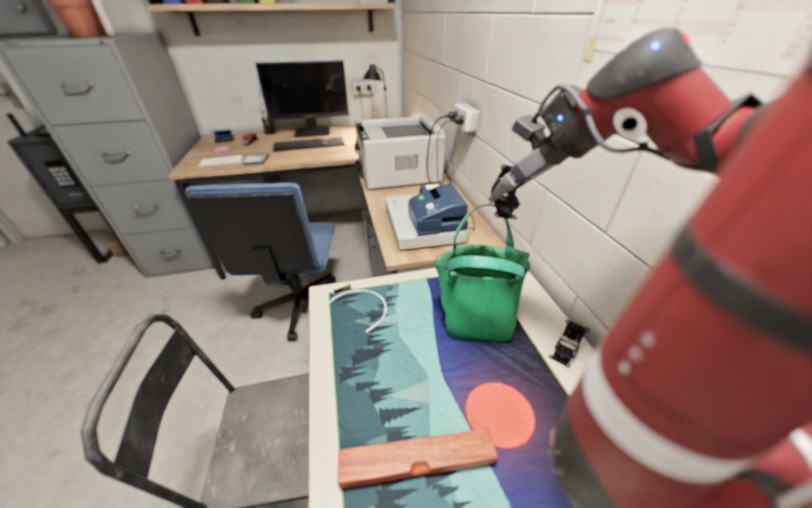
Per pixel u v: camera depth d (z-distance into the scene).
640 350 0.201
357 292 0.990
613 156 0.703
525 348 0.821
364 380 0.754
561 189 0.881
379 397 0.720
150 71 1.754
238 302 2.021
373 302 0.955
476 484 0.587
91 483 1.249
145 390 0.745
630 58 0.408
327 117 2.334
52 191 2.007
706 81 0.396
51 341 1.792
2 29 1.739
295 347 1.747
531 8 0.893
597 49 0.702
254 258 1.432
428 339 0.846
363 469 0.578
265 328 1.853
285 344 1.763
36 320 1.916
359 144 1.647
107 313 1.956
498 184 0.623
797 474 0.257
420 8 1.787
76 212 2.109
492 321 0.798
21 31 1.759
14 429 1.414
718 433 0.181
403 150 1.511
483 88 1.223
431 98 1.827
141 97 1.630
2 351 1.742
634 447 0.224
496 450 0.632
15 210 2.465
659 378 0.192
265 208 1.262
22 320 1.917
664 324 0.184
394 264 1.132
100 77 1.540
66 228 2.622
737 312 0.149
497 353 0.810
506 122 1.101
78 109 1.593
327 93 2.144
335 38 2.154
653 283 0.197
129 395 1.535
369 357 0.804
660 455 0.212
